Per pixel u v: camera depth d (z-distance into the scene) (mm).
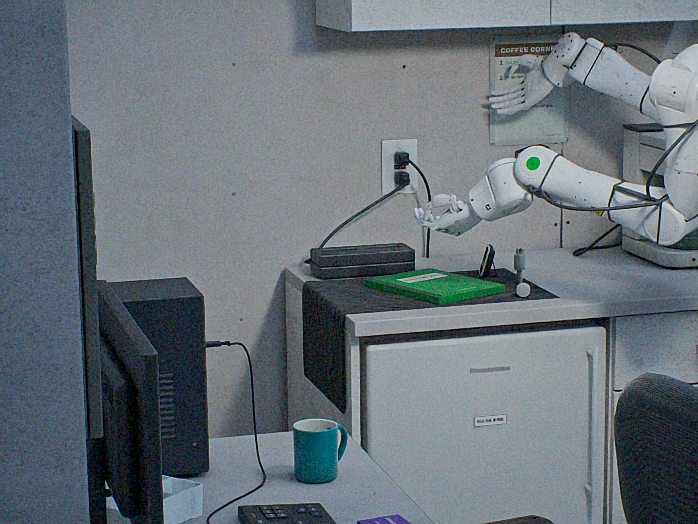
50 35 1109
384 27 3727
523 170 3442
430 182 4143
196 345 2988
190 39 3922
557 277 3899
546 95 3988
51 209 1130
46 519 1169
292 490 2965
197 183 3989
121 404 2372
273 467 3090
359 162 4086
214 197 4006
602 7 3854
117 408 2376
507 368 3630
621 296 3697
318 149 4052
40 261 1135
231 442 3241
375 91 4063
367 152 4086
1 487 1157
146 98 3920
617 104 4237
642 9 3881
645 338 3705
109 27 3867
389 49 4053
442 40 4084
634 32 4213
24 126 1116
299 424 3035
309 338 3848
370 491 2954
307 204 4070
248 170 4016
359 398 3563
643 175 4066
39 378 1150
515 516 3701
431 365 3582
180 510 2808
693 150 3194
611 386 3727
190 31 3918
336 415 3688
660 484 2866
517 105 4030
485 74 4130
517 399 3650
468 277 3827
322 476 2993
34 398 1151
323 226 4091
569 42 3882
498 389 3633
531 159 3442
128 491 2397
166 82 3925
